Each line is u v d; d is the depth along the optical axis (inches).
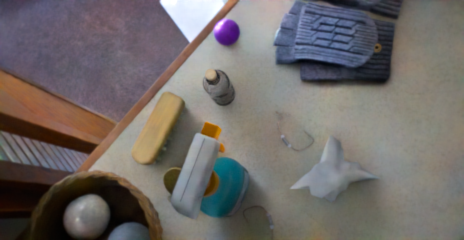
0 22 73.79
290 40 24.21
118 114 64.86
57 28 71.09
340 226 21.56
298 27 24.30
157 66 65.60
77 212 21.76
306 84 23.77
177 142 24.42
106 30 69.08
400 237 20.89
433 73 22.55
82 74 67.90
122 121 25.43
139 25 68.08
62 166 34.79
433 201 21.00
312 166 22.58
